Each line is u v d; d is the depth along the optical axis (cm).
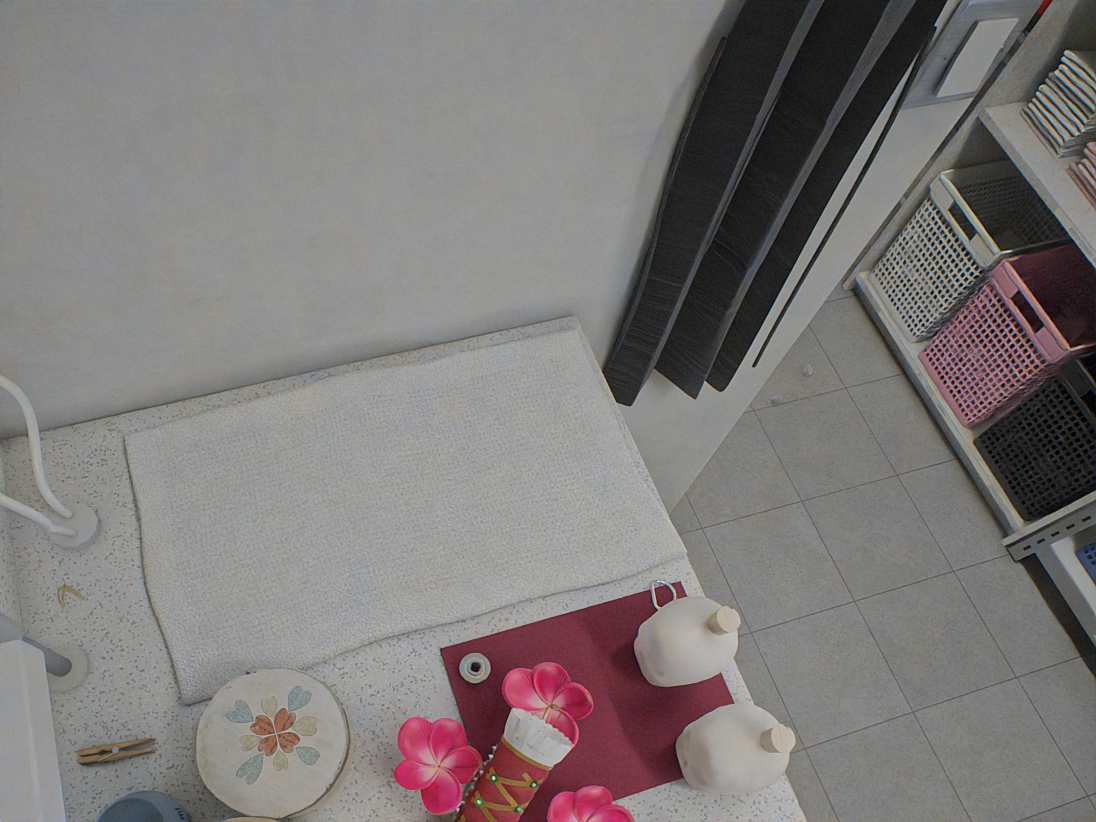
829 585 163.5
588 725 58.4
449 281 63.9
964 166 162.2
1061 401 165.9
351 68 44.3
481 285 65.6
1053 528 156.9
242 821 36.5
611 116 53.2
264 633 59.5
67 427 65.5
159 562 61.0
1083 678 159.2
